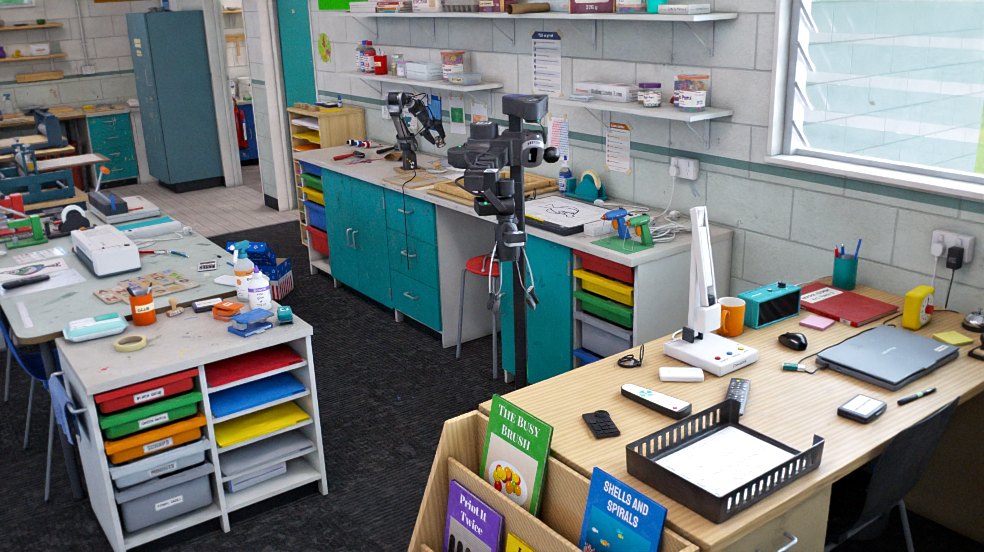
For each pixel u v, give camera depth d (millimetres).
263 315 2821
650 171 3623
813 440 1818
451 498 2078
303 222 5964
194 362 2650
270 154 7046
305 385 2990
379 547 2787
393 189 4309
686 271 3222
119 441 2598
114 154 8177
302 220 5971
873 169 2852
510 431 1991
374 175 4525
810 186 3008
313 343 4432
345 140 5537
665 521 1634
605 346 3312
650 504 1654
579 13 3507
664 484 1724
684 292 3245
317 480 3104
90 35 8313
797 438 1927
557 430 2003
